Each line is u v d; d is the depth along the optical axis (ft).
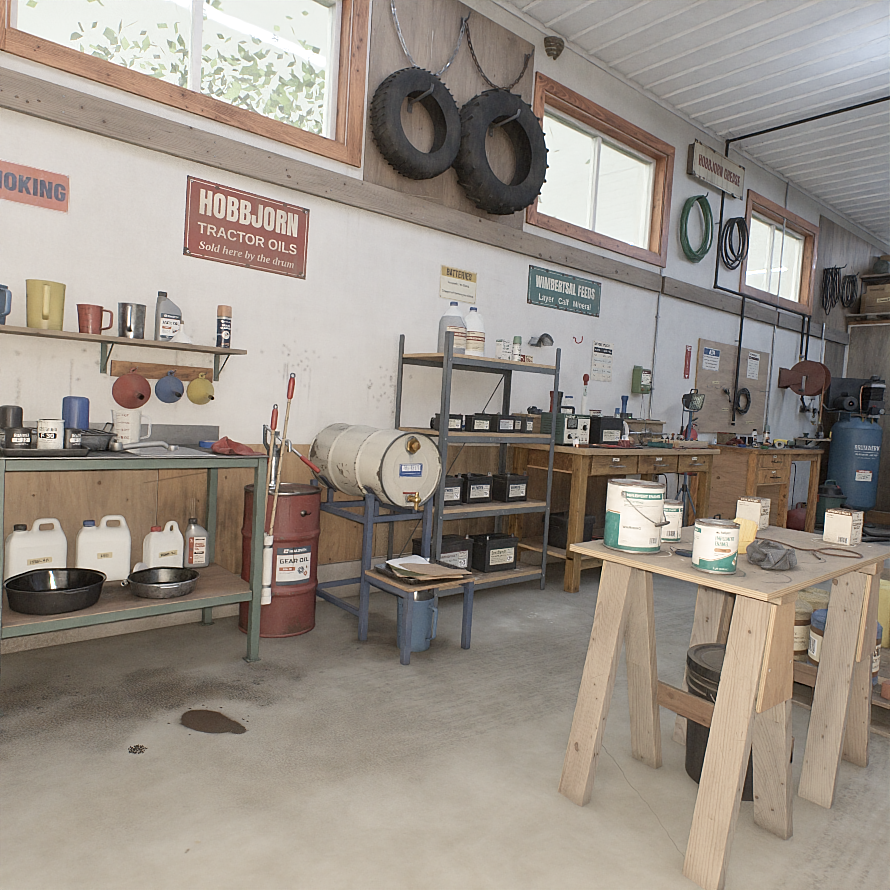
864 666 6.970
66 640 9.238
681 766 6.985
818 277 24.655
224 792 6.048
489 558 12.919
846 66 15.229
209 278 10.180
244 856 5.231
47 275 8.799
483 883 5.096
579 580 13.489
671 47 14.909
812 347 24.909
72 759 6.426
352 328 11.898
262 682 8.391
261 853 5.277
